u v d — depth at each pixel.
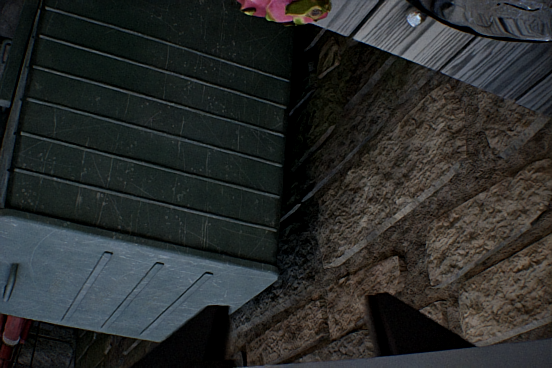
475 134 1.007
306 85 1.605
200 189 1.304
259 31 1.550
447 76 1.108
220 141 1.372
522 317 0.818
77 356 3.697
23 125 1.187
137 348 2.532
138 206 1.229
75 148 1.218
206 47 1.458
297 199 1.523
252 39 1.530
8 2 1.728
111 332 1.627
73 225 1.142
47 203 1.149
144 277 1.298
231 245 1.284
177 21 1.452
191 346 0.122
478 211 0.949
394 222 1.156
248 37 1.527
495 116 0.955
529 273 0.824
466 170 1.008
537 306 0.799
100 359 3.106
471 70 0.692
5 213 1.097
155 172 1.274
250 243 1.305
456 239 0.979
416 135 1.141
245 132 1.410
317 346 1.295
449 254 0.988
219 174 1.338
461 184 1.012
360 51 1.396
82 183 1.192
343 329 1.204
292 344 1.364
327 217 1.361
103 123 1.266
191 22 1.469
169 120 1.337
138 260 1.237
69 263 1.256
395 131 1.208
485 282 0.898
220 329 0.134
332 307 1.256
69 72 1.277
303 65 1.685
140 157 1.273
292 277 1.446
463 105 1.050
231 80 1.451
